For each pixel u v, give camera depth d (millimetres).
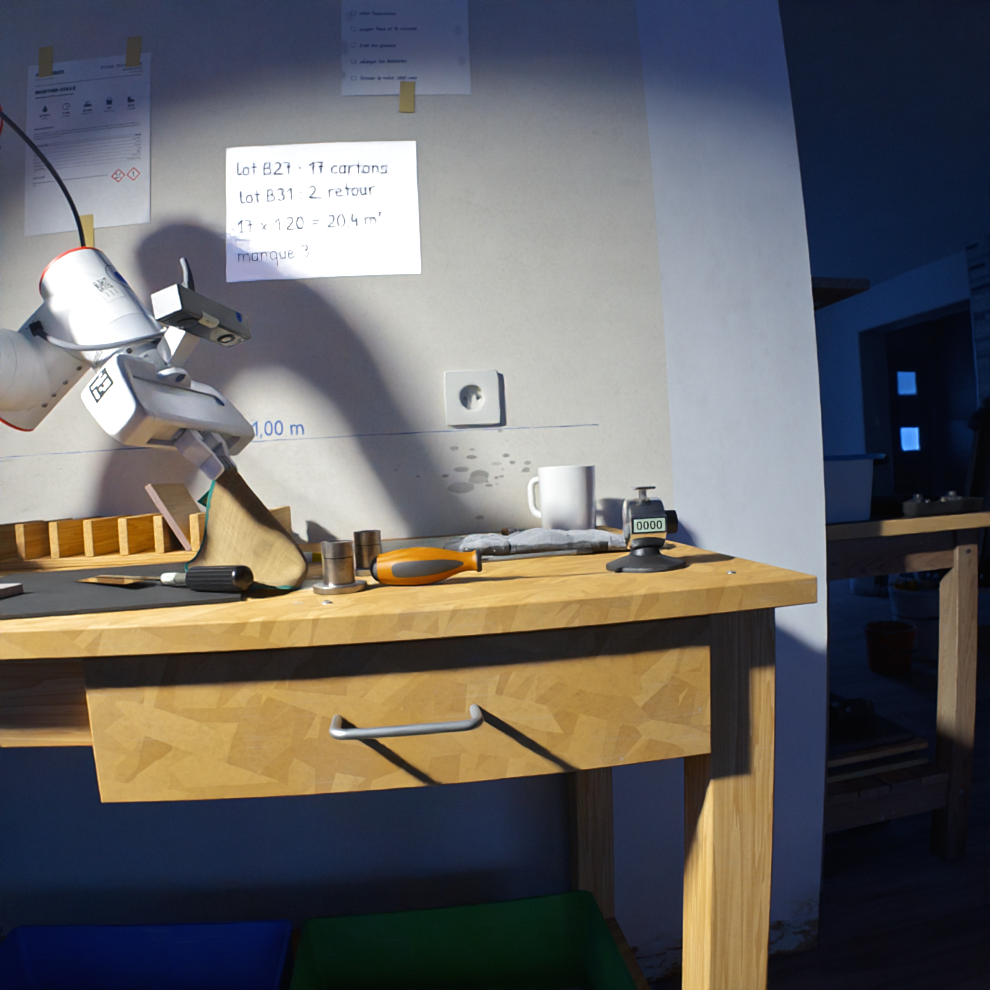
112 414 544
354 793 1078
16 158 988
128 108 1007
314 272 1053
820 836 1184
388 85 1058
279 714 490
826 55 2429
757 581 518
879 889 1340
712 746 548
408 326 1073
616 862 1136
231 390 1042
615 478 1119
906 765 1452
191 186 1026
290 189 1045
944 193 3805
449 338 1082
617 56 1105
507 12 1080
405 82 1061
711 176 1129
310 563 792
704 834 561
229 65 1027
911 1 2067
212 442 650
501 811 1109
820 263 5356
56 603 538
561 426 1106
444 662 504
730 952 555
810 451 1161
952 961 1091
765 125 1140
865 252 5044
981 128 2961
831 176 3614
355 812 1079
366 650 497
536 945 929
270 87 1036
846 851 1504
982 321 4665
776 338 1149
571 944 935
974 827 1522
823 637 1173
